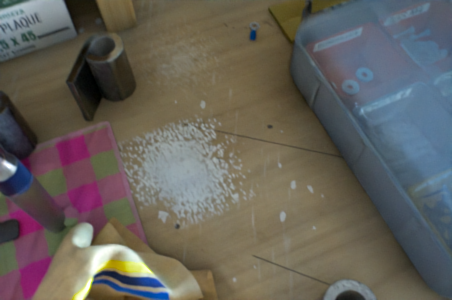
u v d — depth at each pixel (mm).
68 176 408
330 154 418
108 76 417
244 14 513
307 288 356
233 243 376
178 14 515
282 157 417
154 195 399
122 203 394
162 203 395
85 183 405
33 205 325
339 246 373
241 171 410
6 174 286
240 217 387
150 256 345
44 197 333
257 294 354
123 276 306
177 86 461
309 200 395
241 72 470
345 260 367
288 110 444
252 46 488
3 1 435
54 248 374
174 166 413
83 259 294
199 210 391
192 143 425
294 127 434
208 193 399
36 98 456
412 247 345
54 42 490
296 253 371
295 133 430
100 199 396
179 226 384
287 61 477
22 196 308
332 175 407
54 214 355
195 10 517
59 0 451
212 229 382
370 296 293
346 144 387
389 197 350
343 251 371
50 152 422
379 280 359
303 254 370
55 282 291
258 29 501
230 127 435
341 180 404
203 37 496
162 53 485
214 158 417
